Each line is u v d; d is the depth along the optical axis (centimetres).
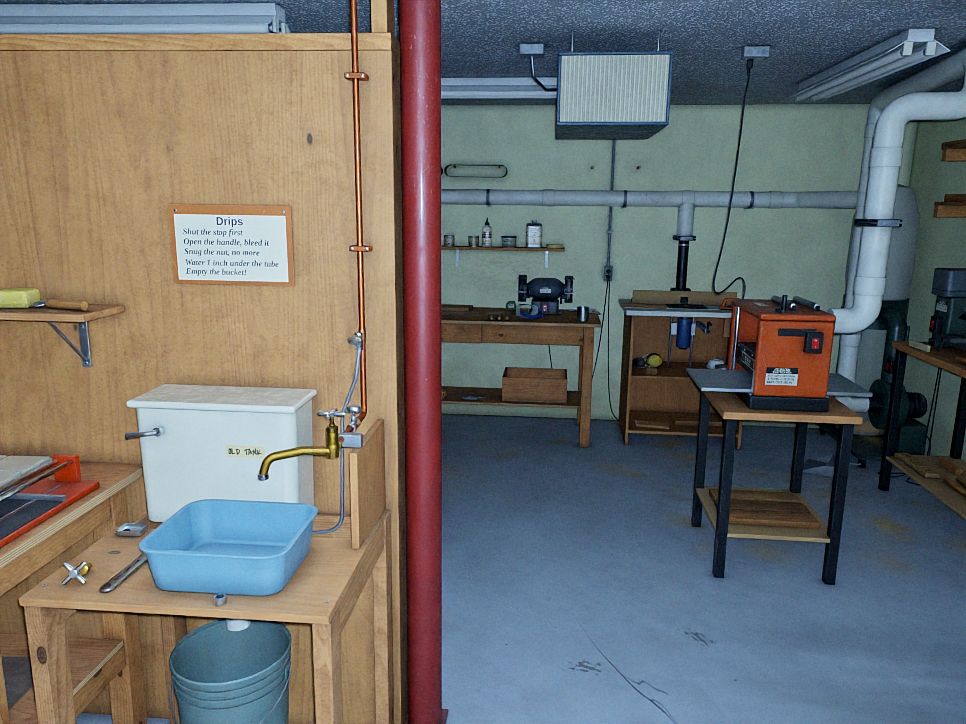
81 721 215.5
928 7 237.7
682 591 290.2
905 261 433.0
